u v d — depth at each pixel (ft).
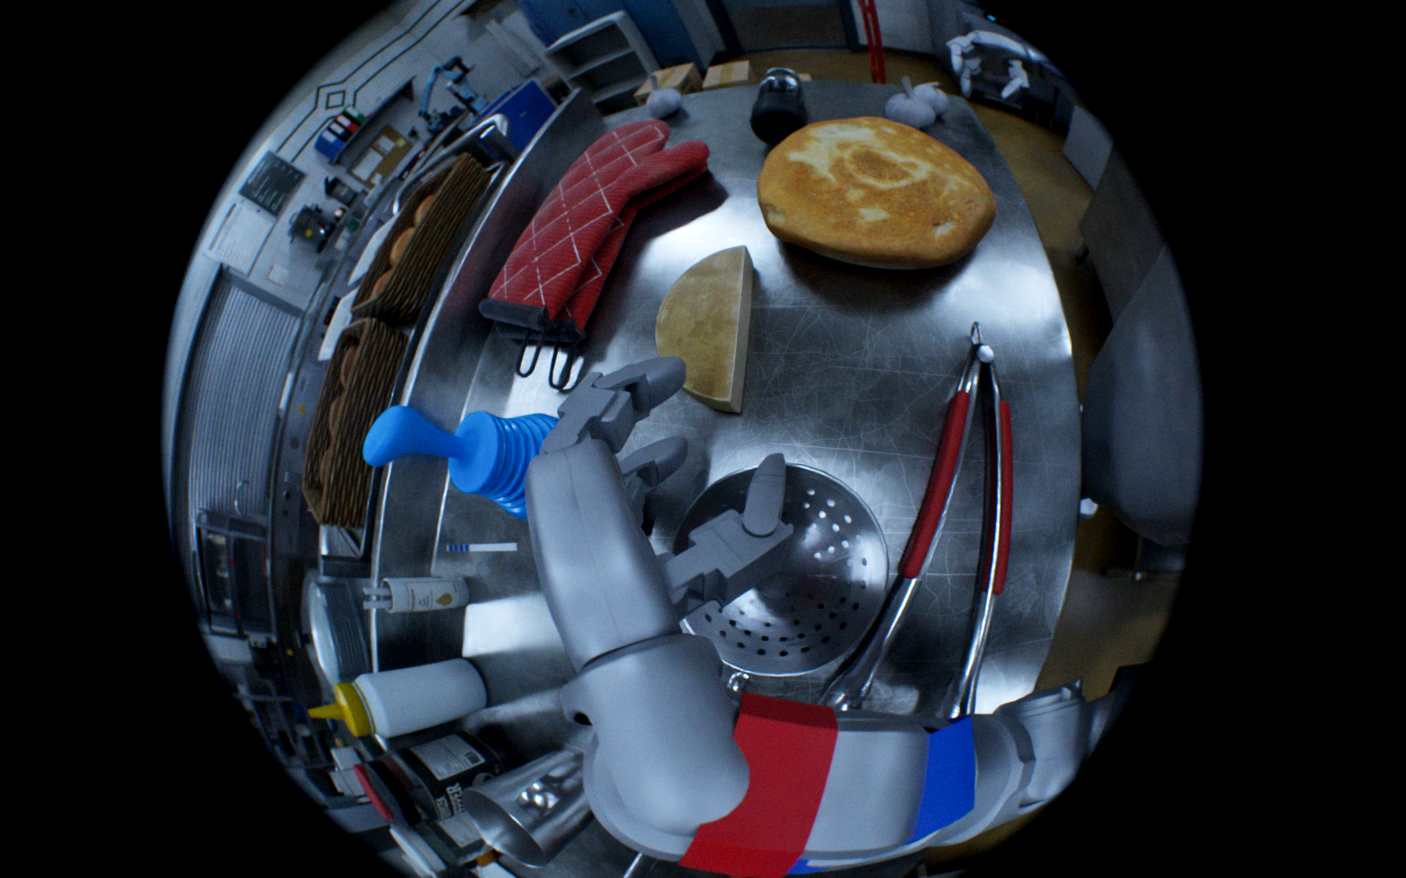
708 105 1.258
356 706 0.491
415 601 0.842
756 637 0.705
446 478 1.213
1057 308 0.582
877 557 0.623
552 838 0.427
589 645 0.294
